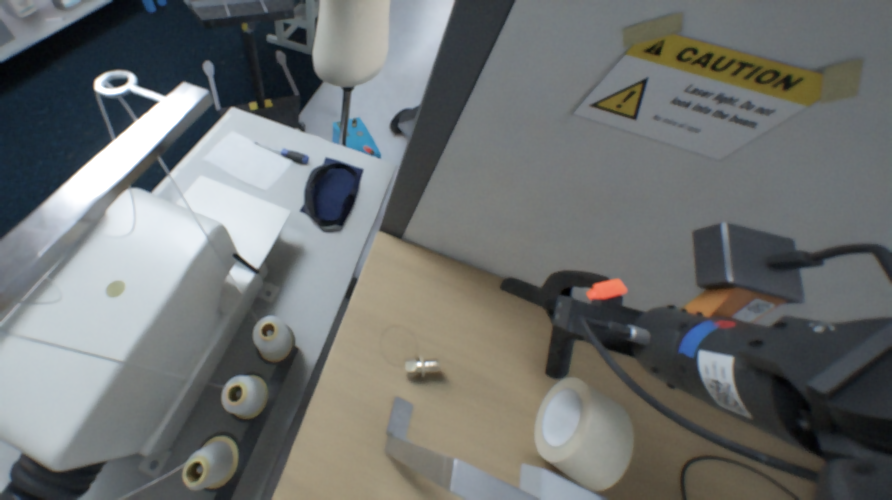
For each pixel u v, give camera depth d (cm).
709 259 21.3
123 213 44.2
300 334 65.2
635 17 25.0
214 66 231.8
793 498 45.1
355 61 87.7
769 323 44.5
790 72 24.0
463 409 48.1
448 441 45.7
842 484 11.5
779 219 32.9
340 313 141.9
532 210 44.9
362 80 93.5
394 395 48.4
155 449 47.7
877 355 12.6
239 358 62.0
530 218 46.3
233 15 137.1
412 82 238.9
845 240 32.0
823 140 26.5
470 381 50.2
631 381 20.2
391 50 260.4
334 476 42.7
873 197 28.3
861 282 34.8
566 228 45.1
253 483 52.1
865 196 28.5
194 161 87.6
